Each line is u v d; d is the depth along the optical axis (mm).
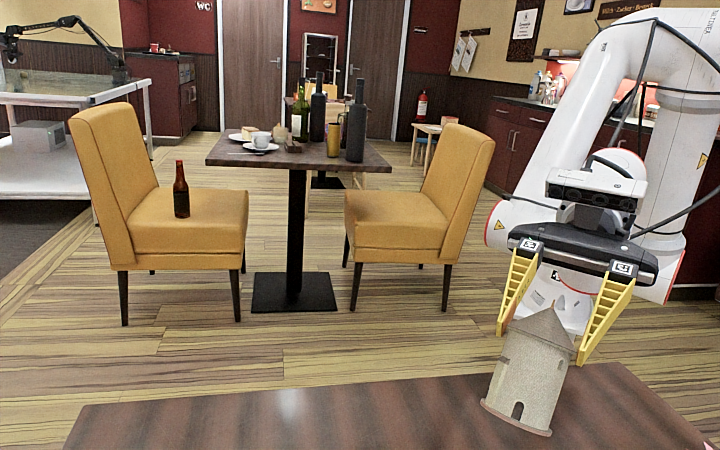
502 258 2877
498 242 673
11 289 2033
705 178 2219
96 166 1573
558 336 353
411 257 2033
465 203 1951
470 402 536
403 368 1746
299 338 1872
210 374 1619
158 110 5002
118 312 1936
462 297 2335
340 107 3118
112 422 462
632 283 397
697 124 711
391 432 482
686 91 690
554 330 357
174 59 4848
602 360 1911
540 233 470
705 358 1993
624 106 2942
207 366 1658
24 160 3235
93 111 1675
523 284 419
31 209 2969
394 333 1968
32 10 4417
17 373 1538
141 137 2063
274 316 2012
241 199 2078
